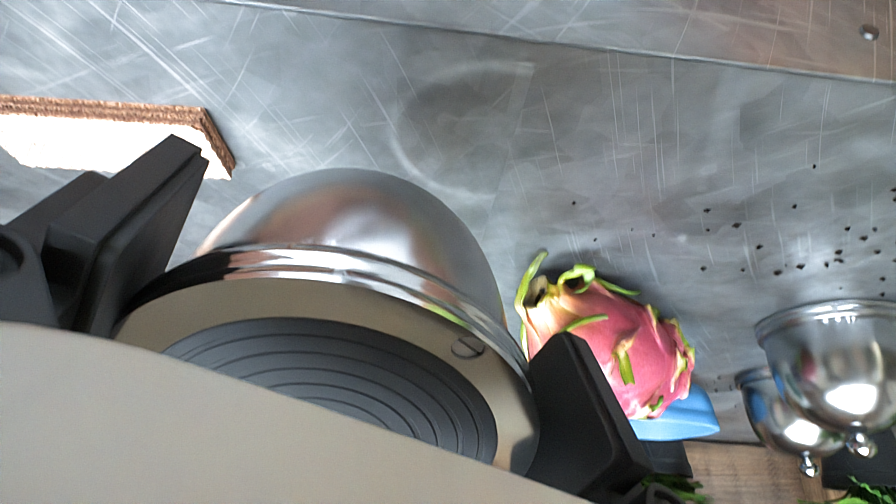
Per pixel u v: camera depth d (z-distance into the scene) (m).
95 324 0.067
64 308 0.058
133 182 0.071
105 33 0.162
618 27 0.157
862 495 0.566
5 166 0.234
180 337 0.079
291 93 0.180
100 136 0.193
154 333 0.079
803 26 0.165
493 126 0.188
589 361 0.112
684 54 0.155
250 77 0.174
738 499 0.739
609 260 0.276
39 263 0.054
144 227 0.067
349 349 0.080
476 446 0.097
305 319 0.076
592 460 0.093
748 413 0.436
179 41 0.162
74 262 0.059
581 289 0.265
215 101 0.186
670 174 0.206
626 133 0.186
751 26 0.163
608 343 0.260
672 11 0.163
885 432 0.564
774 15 0.167
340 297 0.073
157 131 0.188
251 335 0.079
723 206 0.223
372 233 0.088
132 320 0.077
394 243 0.088
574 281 0.302
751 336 0.364
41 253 0.058
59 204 0.071
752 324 0.344
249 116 0.192
